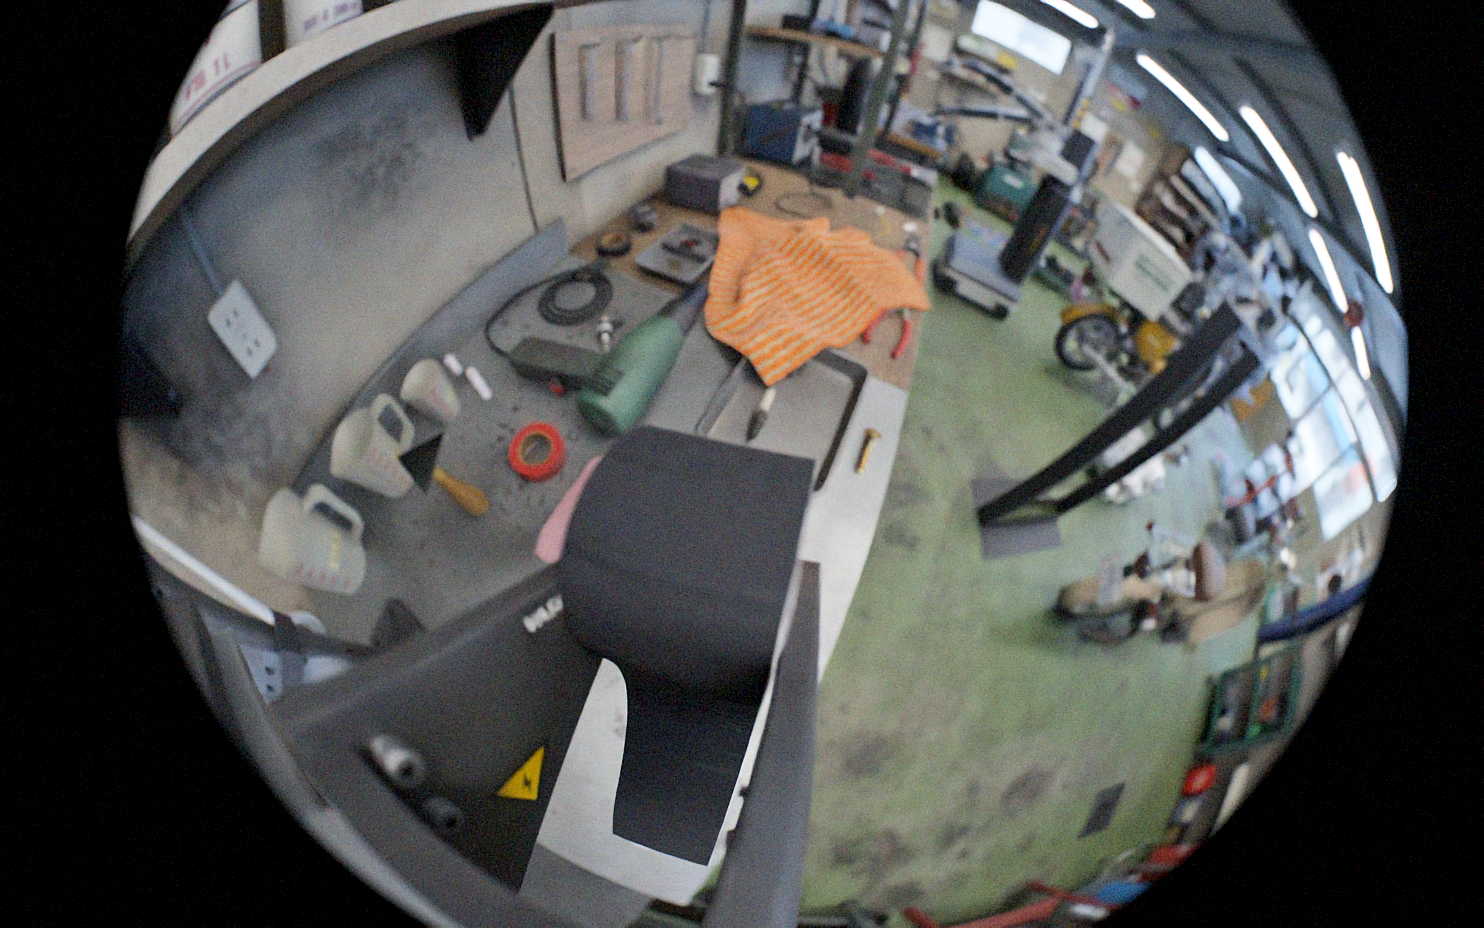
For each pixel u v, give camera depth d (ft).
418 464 0.692
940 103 10.982
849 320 1.807
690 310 1.490
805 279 1.950
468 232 1.219
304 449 0.647
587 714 0.684
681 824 0.167
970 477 4.508
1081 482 4.637
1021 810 1.431
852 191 2.751
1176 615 1.825
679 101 2.038
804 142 2.876
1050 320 7.460
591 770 0.562
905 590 3.504
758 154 3.045
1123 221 3.888
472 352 1.377
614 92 1.514
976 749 2.210
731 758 0.202
